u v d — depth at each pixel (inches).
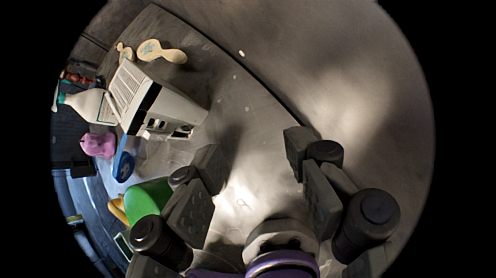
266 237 7.58
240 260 9.62
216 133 10.45
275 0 2.74
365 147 4.42
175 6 10.01
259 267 5.52
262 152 9.72
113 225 62.72
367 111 3.21
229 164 10.15
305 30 3.04
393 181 3.38
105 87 14.72
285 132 2.42
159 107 5.96
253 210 9.65
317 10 2.10
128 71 5.32
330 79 3.89
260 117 9.85
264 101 9.84
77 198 87.66
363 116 3.54
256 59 8.00
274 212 9.34
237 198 9.93
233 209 9.95
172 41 12.10
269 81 9.36
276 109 9.65
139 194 3.59
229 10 4.99
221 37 9.43
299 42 3.72
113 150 12.64
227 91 10.43
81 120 42.16
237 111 10.20
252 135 9.91
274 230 7.75
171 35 12.25
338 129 5.74
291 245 6.90
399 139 2.37
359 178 6.58
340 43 2.42
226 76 10.52
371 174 4.98
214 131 10.49
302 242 7.09
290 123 9.42
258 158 9.76
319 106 5.96
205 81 10.87
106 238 67.80
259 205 9.59
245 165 9.92
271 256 5.85
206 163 2.13
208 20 8.02
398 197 3.27
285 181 9.31
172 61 10.18
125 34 15.35
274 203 9.38
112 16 22.40
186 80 11.28
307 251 6.96
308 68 4.51
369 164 4.75
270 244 7.42
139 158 12.11
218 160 2.60
